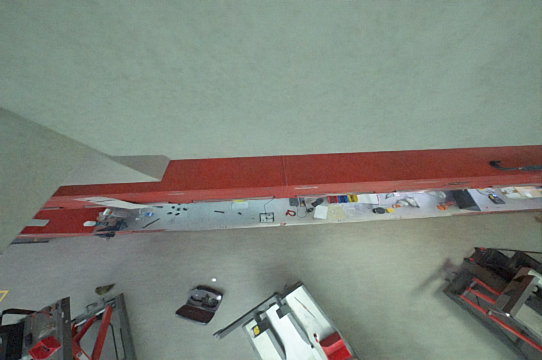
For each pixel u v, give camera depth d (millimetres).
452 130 499
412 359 1682
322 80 305
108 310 1834
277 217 1684
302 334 1254
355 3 202
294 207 1752
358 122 435
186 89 308
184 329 1821
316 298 1986
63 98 313
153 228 1617
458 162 852
